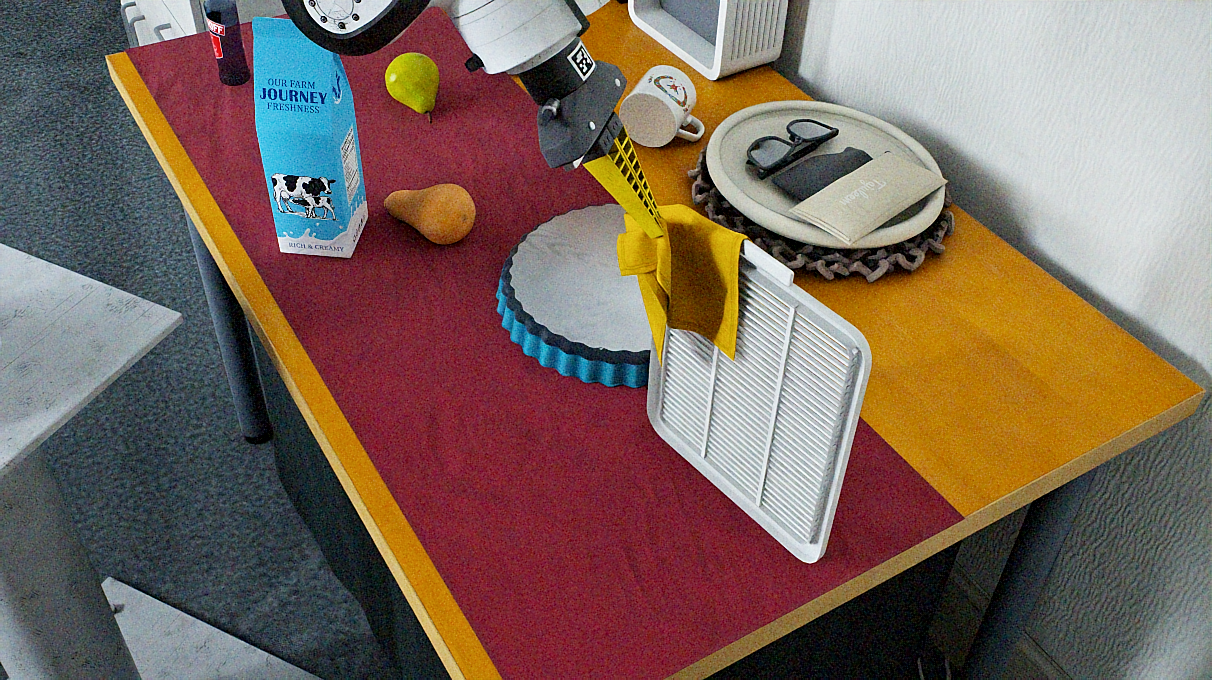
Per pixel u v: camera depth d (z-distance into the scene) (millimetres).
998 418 1165
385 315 1242
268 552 1911
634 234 916
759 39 1610
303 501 1858
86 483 2003
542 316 1196
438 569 1004
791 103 1490
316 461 1635
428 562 1010
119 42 3109
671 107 1451
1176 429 1305
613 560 1018
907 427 1151
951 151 1464
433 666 1459
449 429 1125
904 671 1614
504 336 1225
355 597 1801
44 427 1072
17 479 1203
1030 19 1290
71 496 1981
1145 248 1260
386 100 1558
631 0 1727
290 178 1242
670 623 973
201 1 2039
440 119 1529
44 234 2498
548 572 1006
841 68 1592
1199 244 1200
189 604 1832
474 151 1477
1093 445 1143
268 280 1277
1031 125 1339
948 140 1462
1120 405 1185
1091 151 1279
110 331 1170
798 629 1338
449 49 1665
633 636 962
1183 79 1154
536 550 1023
